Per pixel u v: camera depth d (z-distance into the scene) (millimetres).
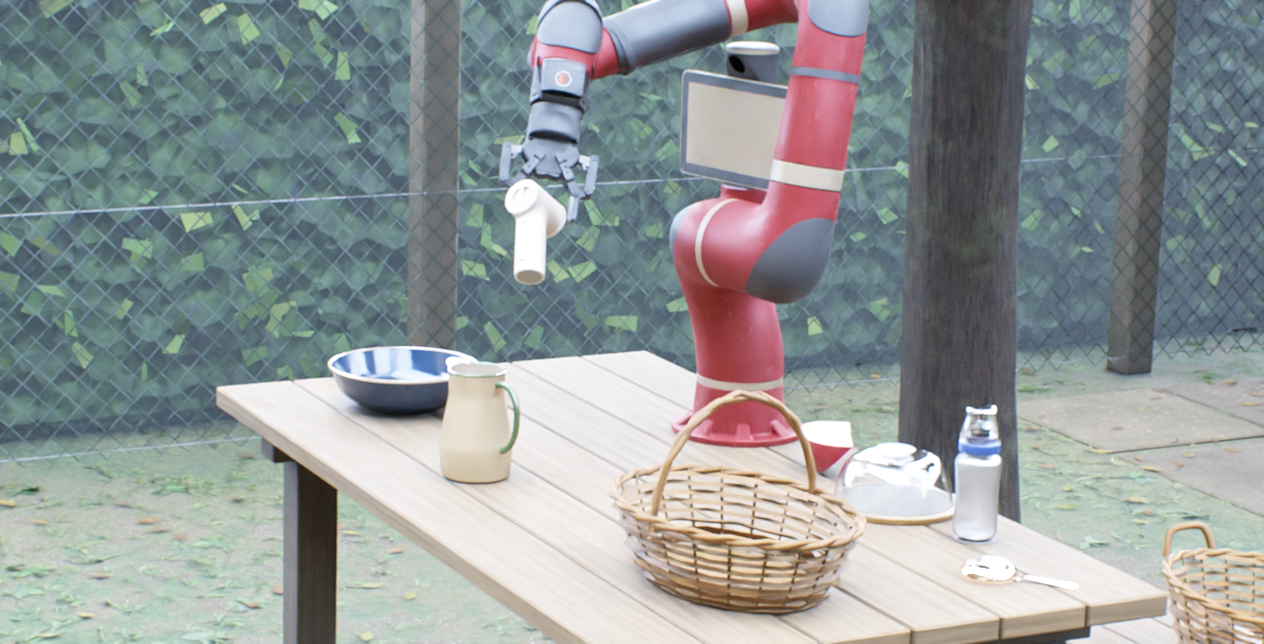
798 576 3526
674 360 7926
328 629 4641
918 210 5959
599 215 7648
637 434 4429
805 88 4137
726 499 4079
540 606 3570
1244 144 8686
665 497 4080
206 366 7295
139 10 7018
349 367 4602
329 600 4631
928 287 5960
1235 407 7874
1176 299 8692
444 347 7191
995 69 5836
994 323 5958
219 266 7254
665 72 7723
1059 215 8425
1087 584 3730
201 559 6221
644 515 3594
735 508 4035
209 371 7302
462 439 4105
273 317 7282
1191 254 8682
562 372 4824
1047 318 8484
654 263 7412
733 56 4370
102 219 7087
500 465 4126
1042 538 3933
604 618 3531
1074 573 3776
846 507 3665
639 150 7736
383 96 6968
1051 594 3683
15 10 6511
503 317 7655
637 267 7810
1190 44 8513
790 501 3765
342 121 7241
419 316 7156
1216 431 7591
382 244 7448
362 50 7309
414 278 7168
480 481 4117
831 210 4166
